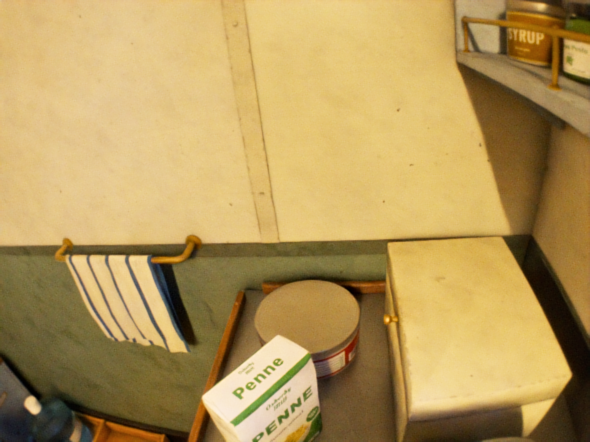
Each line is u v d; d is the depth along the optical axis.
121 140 0.636
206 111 0.591
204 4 0.491
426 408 0.356
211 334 0.897
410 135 0.573
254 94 0.565
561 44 0.337
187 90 0.574
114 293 0.769
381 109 0.557
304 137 0.599
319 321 0.585
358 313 0.589
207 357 0.955
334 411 0.518
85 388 1.236
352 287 0.728
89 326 0.974
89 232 0.769
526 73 0.301
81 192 0.711
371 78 0.532
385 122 0.568
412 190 0.625
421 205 0.639
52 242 0.807
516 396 0.344
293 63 0.534
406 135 0.574
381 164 0.608
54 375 1.242
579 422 0.379
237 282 0.788
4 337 1.173
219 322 0.867
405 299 0.485
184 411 1.170
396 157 0.597
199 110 0.591
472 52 0.454
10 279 0.933
